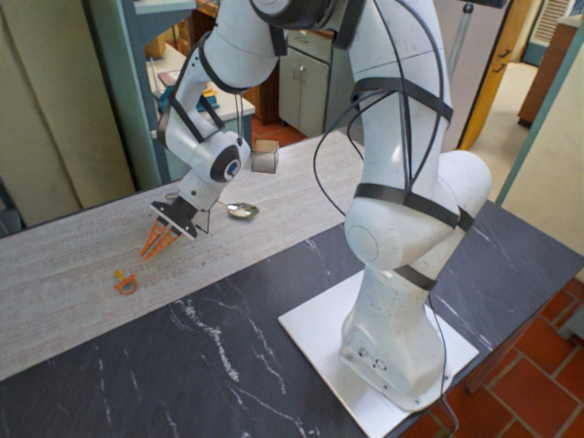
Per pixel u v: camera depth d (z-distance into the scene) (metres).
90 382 0.645
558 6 4.201
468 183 0.480
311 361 0.681
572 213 1.801
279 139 2.917
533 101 3.078
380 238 0.423
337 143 1.329
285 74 2.736
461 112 2.524
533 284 0.854
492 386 1.444
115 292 0.794
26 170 1.378
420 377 0.601
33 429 0.581
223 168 0.726
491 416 1.353
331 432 0.598
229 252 0.898
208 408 0.621
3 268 0.833
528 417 1.351
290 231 0.963
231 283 0.829
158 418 0.605
